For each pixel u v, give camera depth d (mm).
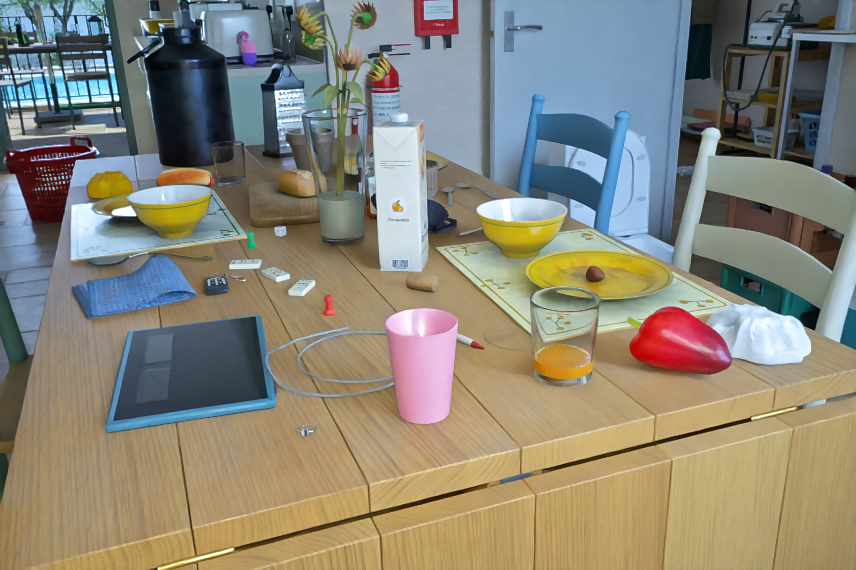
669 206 3742
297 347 963
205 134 2001
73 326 1046
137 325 1043
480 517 708
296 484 694
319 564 662
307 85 3054
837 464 865
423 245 1213
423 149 1184
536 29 3139
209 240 1381
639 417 785
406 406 780
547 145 3327
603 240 1318
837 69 2651
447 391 780
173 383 861
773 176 1285
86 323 1054
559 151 2710
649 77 3418
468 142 3339
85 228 1475
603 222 1663
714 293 1093
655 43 3375
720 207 4346
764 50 5034
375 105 3044
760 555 868
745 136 5351
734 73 5851
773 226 2476
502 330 994
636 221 2776
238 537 660
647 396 825
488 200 1610
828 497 877
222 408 808
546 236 1205
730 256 1385
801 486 855
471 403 821
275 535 673
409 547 690
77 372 916
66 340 1004
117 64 5974
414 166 1151
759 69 5620
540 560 752
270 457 736
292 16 3414
